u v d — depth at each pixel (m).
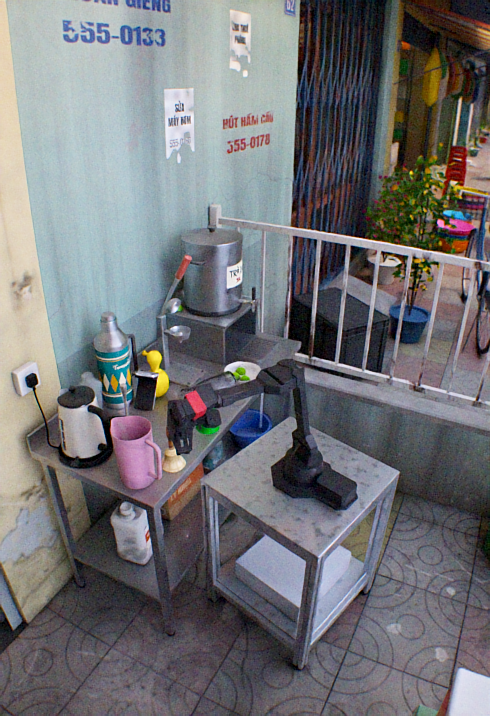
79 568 1.982
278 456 1.789
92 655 1.776
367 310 3.452
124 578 1.840
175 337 1.963
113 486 1.534
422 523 2.382
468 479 2.360
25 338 1.578
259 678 1.727
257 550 1.939
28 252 1.504
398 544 2.273
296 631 1.742
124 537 1.836
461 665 1.750
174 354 2.239
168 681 1.706
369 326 2.307
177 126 2.010
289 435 1.891
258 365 2.164
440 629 1.888
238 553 2.061
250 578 1.866
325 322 3.340
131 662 1.762
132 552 1.869
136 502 1.496
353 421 2.515
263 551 1.936
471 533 2.318
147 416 1.847
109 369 1.791
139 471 1.492
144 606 1.977
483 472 2.306
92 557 1.916
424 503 2.496
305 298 3.603
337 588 1.903
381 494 1.659
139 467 1.484
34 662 1.730
